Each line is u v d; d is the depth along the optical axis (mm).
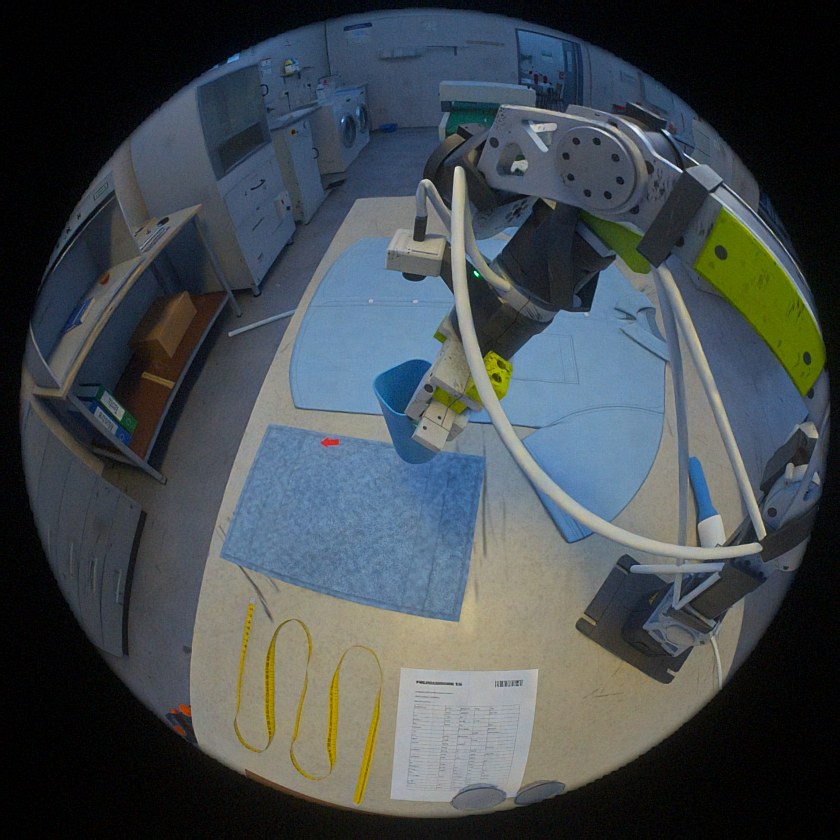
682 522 201
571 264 187
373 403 625
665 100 2581
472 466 552
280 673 396
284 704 368
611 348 663
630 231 169
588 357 653
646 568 257
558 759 296
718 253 104
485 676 391
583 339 678
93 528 980
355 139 3250
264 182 1855
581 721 332
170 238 1286
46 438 732
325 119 2713
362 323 728
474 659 406
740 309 109
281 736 335
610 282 775
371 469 558
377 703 370
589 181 131
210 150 1261
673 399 597
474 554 486
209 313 1794
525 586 455
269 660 400
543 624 424
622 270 809
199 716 328
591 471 534
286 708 365
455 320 275
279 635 428
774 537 124
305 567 480
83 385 1194
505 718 352
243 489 548
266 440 595
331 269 839
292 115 1963
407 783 293
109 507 1105
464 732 345
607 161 117
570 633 412
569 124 118
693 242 116
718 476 506
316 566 481
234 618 438
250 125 1493
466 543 490
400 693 383
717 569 186
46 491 699
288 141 1993
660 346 652
